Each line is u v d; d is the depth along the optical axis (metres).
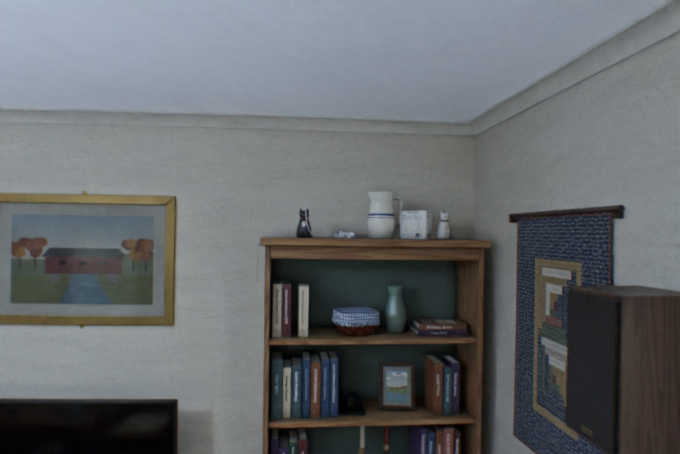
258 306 2.281
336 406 2.058
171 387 2.241
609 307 1.001
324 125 2.301
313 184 2.310
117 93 1.929
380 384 2.169
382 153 2.341
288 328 2.046
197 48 1.444
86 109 2.173
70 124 2.216
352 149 2.328
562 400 1.554
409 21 1.240
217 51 1.467
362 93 1.896
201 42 1.397
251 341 2.276
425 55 1.477
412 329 2.208
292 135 2.304
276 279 2.268
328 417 2.052
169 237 2.231
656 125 1.188
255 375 2.275
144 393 2.230
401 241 2.012
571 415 1.125
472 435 2.088
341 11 1.189
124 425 1.995
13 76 1.711
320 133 2.316
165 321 2.225
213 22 1.260
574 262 1.510
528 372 1.784
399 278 2.318
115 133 2.234
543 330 1.689
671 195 1.138
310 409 2.053
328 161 2.318
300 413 2.048
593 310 1.054
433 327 2.120
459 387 2.112
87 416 1.982
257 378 2.276
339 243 1.990
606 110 1.383
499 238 2.085
